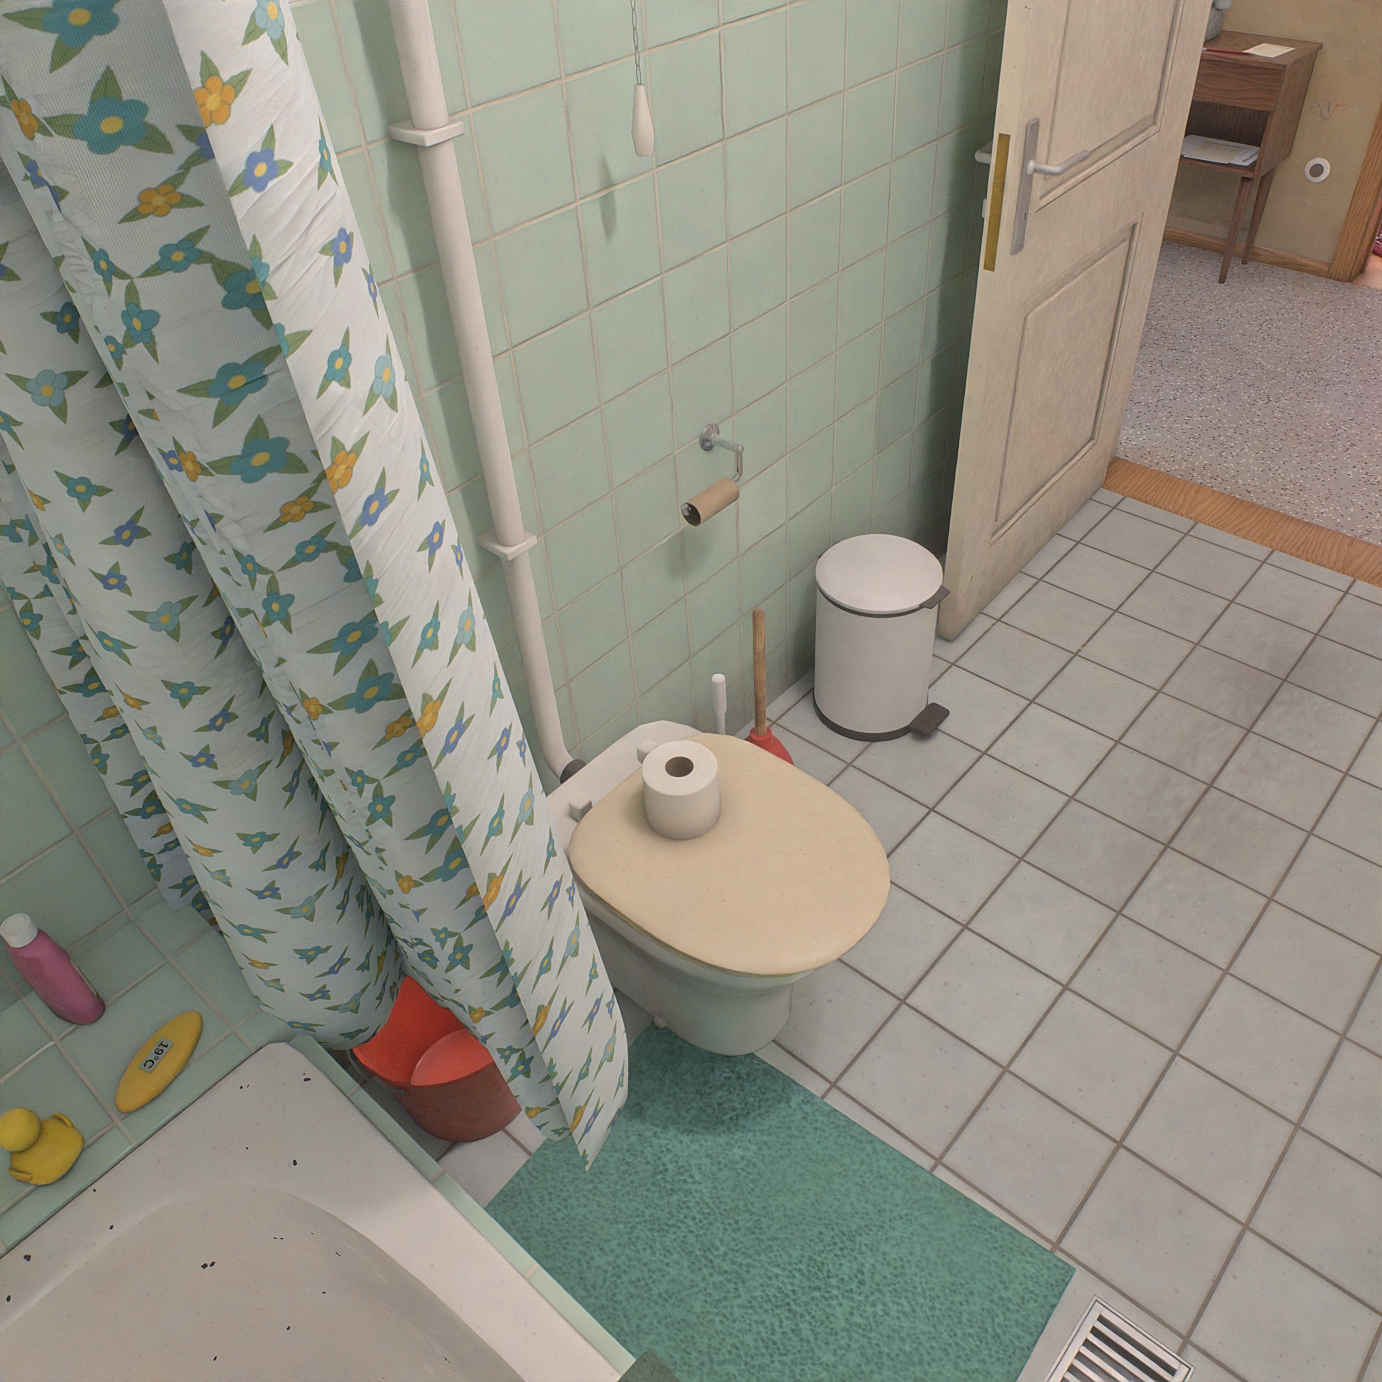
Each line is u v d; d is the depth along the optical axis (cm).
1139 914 202.8
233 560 72.6
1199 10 224.8
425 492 74.6
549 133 139.4
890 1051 185.8
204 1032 129.3
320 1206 114.1
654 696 212.2
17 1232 112.8
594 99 142.4
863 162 190.9
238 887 109.7
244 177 54.0
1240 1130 172.2
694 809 159.9
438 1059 189.0
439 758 80.6
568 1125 126.7
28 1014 132.2
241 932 115.9
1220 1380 147.0
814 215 187.0
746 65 160.1
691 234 166.6
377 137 122.3
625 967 187.3
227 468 69.6
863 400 224.2
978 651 258.2
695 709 225.5
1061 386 249.5
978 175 221.1
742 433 197.8
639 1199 169.2
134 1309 116.2
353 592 79.3
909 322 224.9
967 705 245.3
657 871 160.1
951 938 201.4
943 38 193.1
